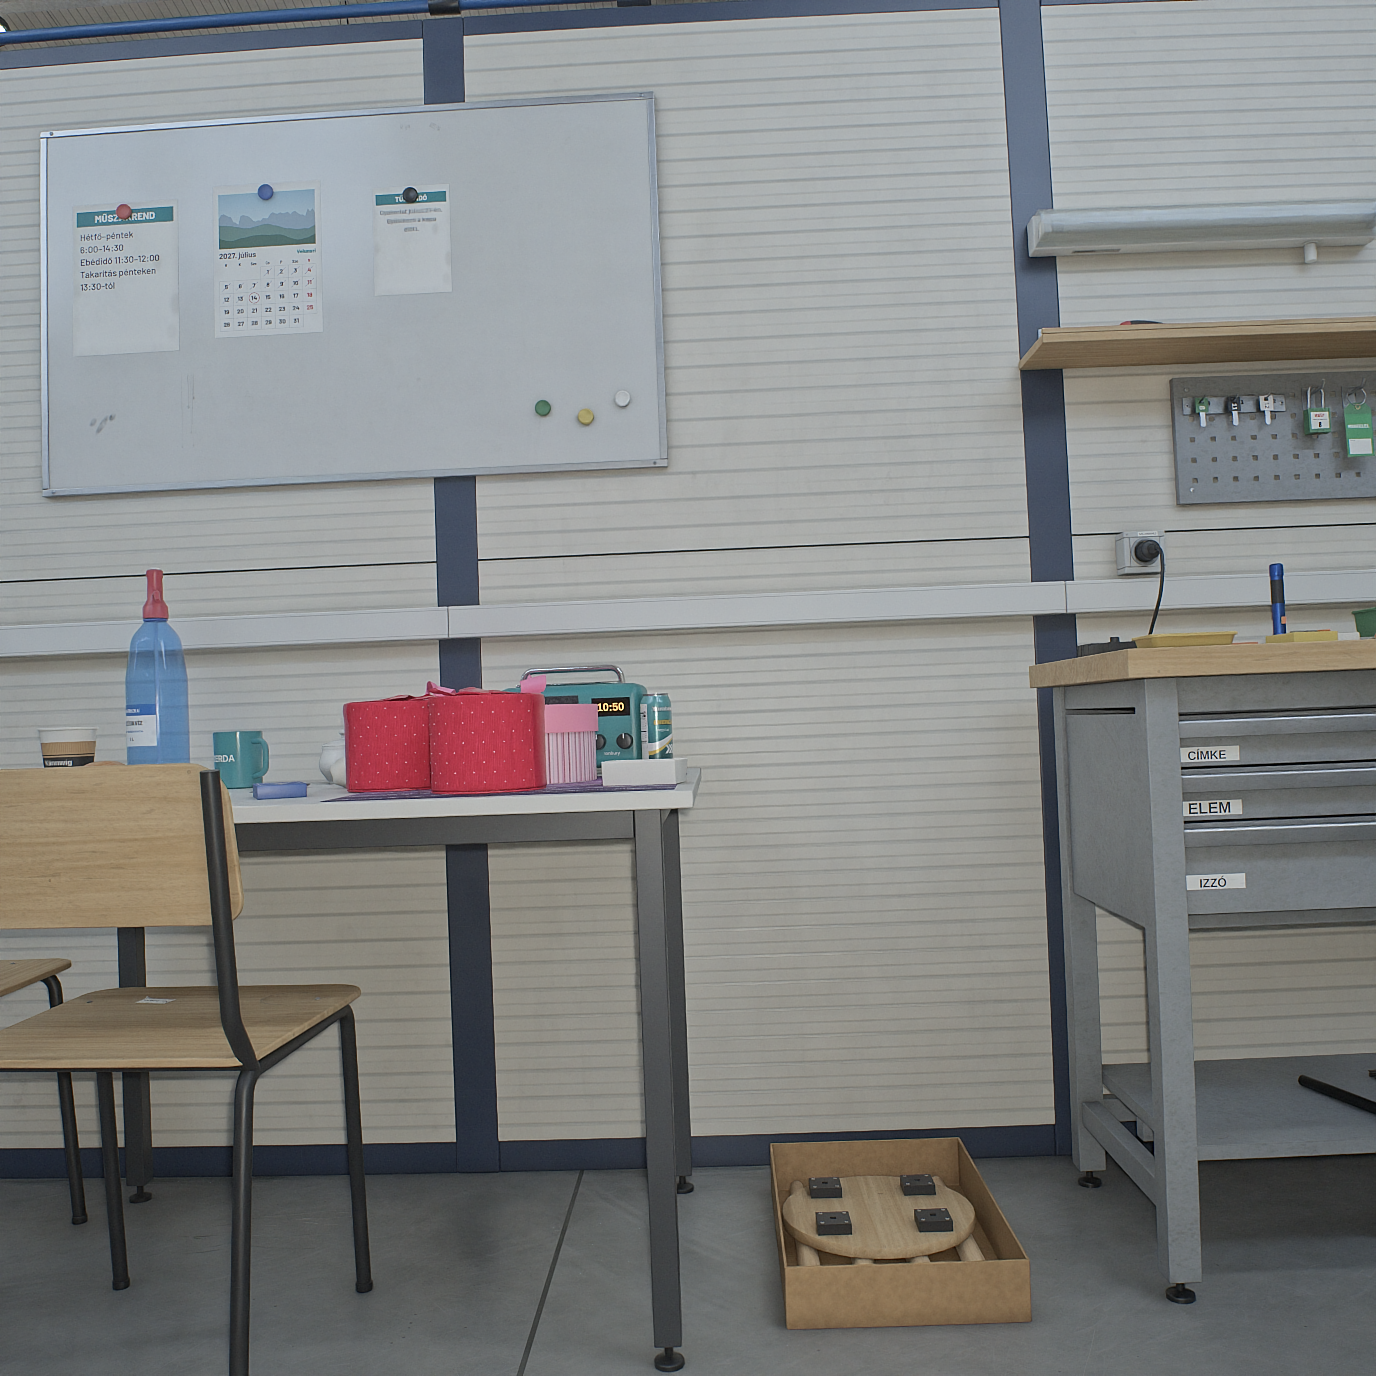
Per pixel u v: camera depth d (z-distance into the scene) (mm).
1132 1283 1681
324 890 2239
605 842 2226
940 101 2249
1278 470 2189
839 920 2208
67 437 2271
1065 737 2051
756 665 2226
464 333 2252
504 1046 2219
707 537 2237
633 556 2240
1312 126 2226
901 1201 1889
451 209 2261
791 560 2231
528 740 1587
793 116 2257
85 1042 1477
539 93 2274
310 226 2268
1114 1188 2022
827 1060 2200
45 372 2273
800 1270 1599
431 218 2261
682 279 2255
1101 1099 2030
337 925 2236
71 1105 2036
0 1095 2247
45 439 2269
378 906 2235
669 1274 1508
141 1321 1674
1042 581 2215
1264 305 2218
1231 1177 2042
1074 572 2213
